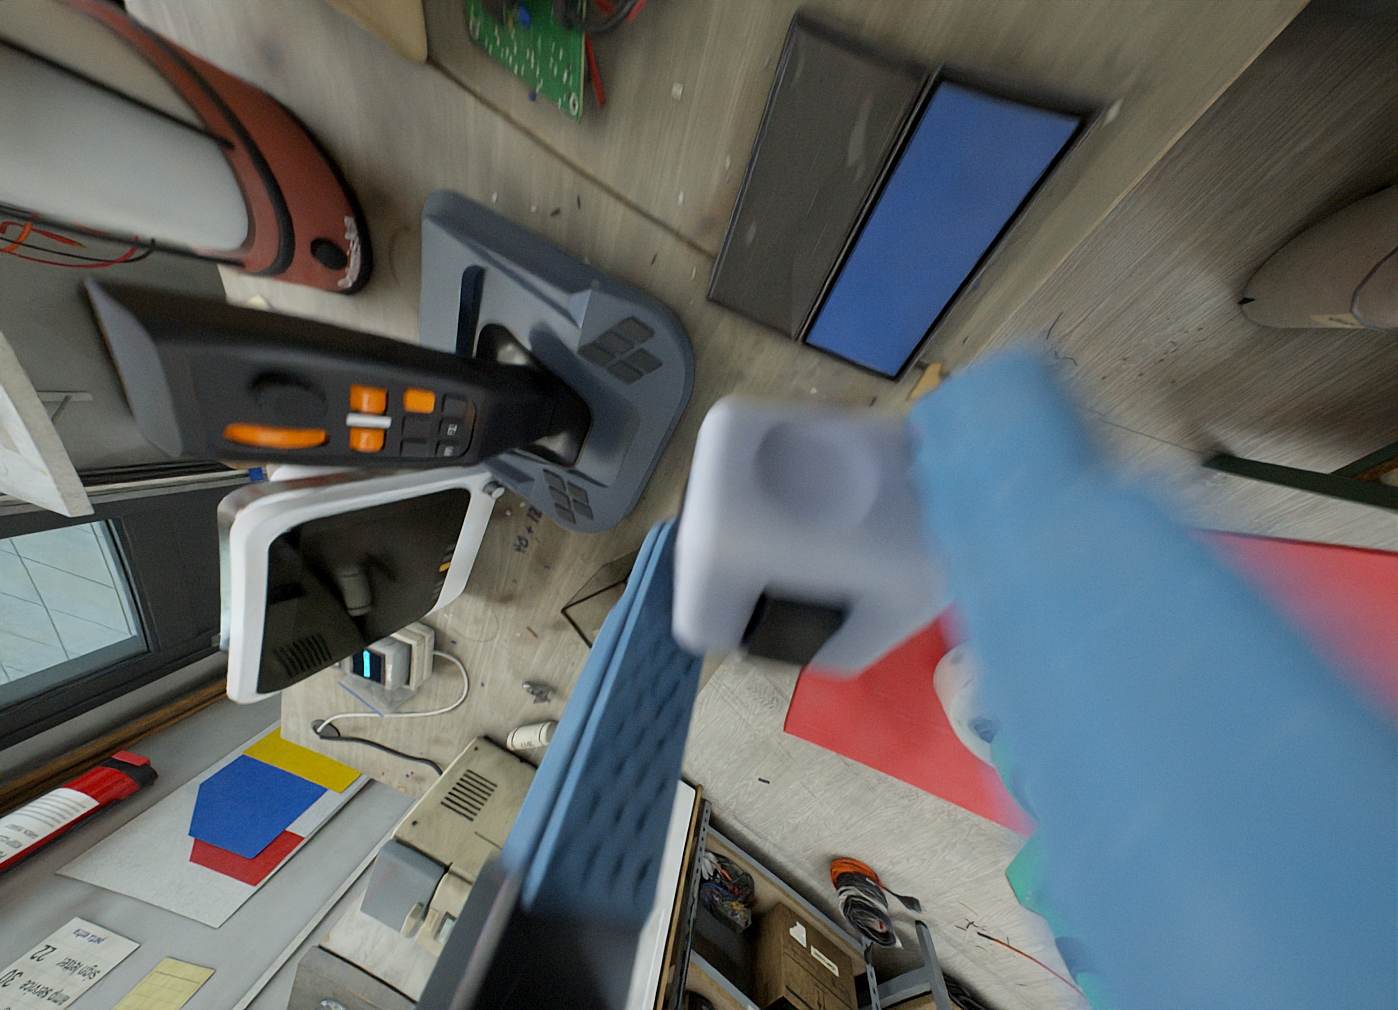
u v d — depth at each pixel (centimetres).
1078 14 20.0
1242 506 103.2
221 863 173.5
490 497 38.8
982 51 20.7
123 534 156.4
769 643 5.1
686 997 174.1
